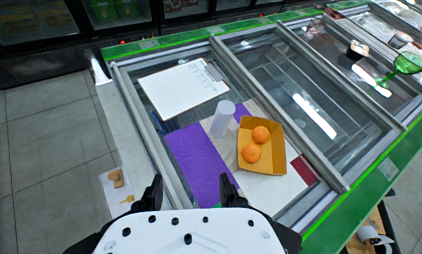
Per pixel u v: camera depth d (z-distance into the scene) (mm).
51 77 1518
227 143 561
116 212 538
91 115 1393
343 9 1269
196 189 473
